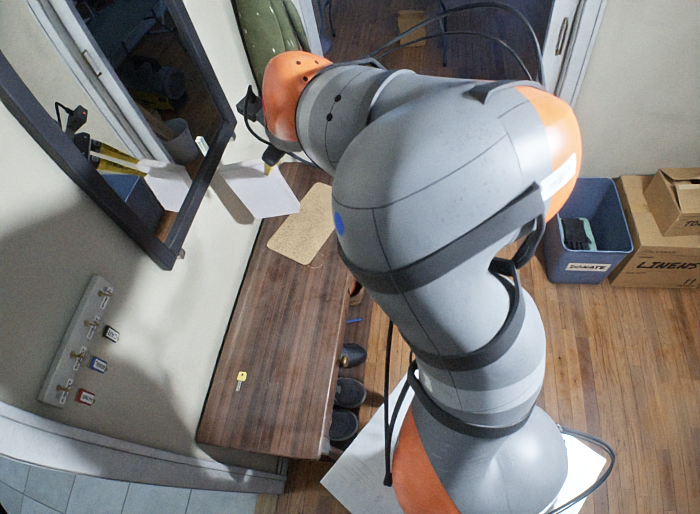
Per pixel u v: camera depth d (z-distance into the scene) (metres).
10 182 0.486
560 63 1.504
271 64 0.555
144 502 1.537
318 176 1.390
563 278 1.885
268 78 0.558
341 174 0.279
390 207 0.250
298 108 0.460
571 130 0.289
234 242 1.146
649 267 1.724
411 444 0.454
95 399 0.644
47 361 0.550
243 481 1.186
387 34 3.386
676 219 1.500
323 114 0.410
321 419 0.938
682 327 1.738
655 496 1.376
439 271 0.271
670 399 1.572
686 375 1.617
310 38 1.500
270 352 1.045
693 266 1.680
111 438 0.655
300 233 1.252
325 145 0.415
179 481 0.861
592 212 2.045
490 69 2.964
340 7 3.770
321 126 0.412
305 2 1.420
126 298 0.727
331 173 0.453
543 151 0.270
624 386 1.630
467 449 0.397
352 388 1.510
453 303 0.293
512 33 3.232
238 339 1.074
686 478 1.392
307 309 1.105
